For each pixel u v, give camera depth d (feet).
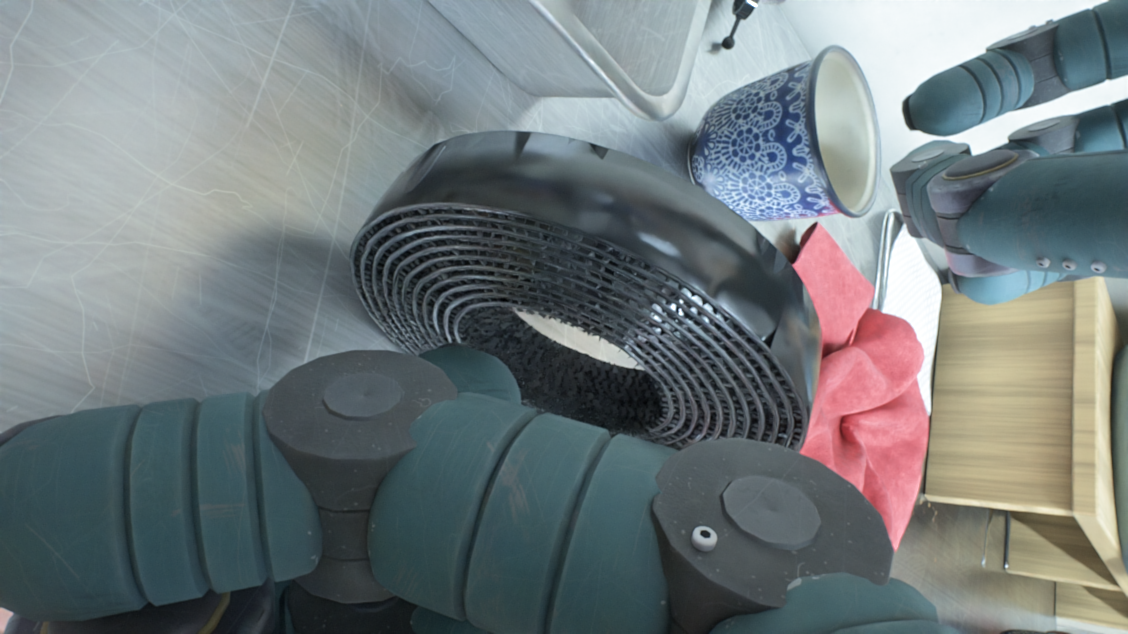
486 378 0.555
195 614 0.322
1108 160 0.665
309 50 0.758
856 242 1.850
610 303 0.549
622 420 0.751
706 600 0.245
